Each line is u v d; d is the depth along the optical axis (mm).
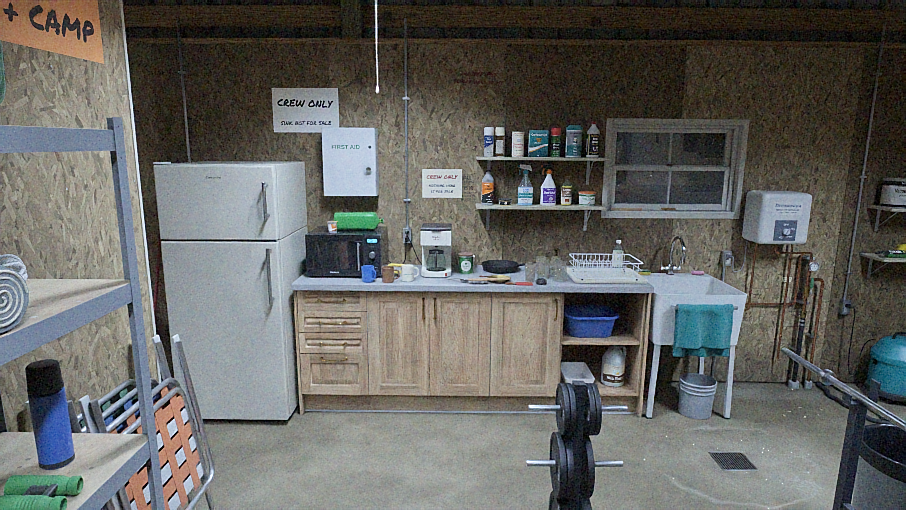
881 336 4217
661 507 2812
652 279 4018
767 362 4266
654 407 3896
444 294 3577
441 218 4064
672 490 2952
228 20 3898
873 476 2256
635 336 3757
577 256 4112
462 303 3596
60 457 1382
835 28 3875
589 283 3593
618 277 3649
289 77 3874
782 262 4109
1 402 1541
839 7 3883
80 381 1943
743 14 3863
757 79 3851
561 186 4011
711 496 2901
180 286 3425
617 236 4080
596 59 3834
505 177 4001
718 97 3878
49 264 1790
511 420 3704
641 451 3332
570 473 2136
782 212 3763
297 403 3820
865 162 3938
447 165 3987
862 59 3818
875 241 4072
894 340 3934
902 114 3889
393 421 3681
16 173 1649
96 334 2030
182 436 2219
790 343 4234
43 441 1359
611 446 3387
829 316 4189
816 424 3660
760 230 3801
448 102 3900
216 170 3281
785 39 3929
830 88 3859
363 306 3597
